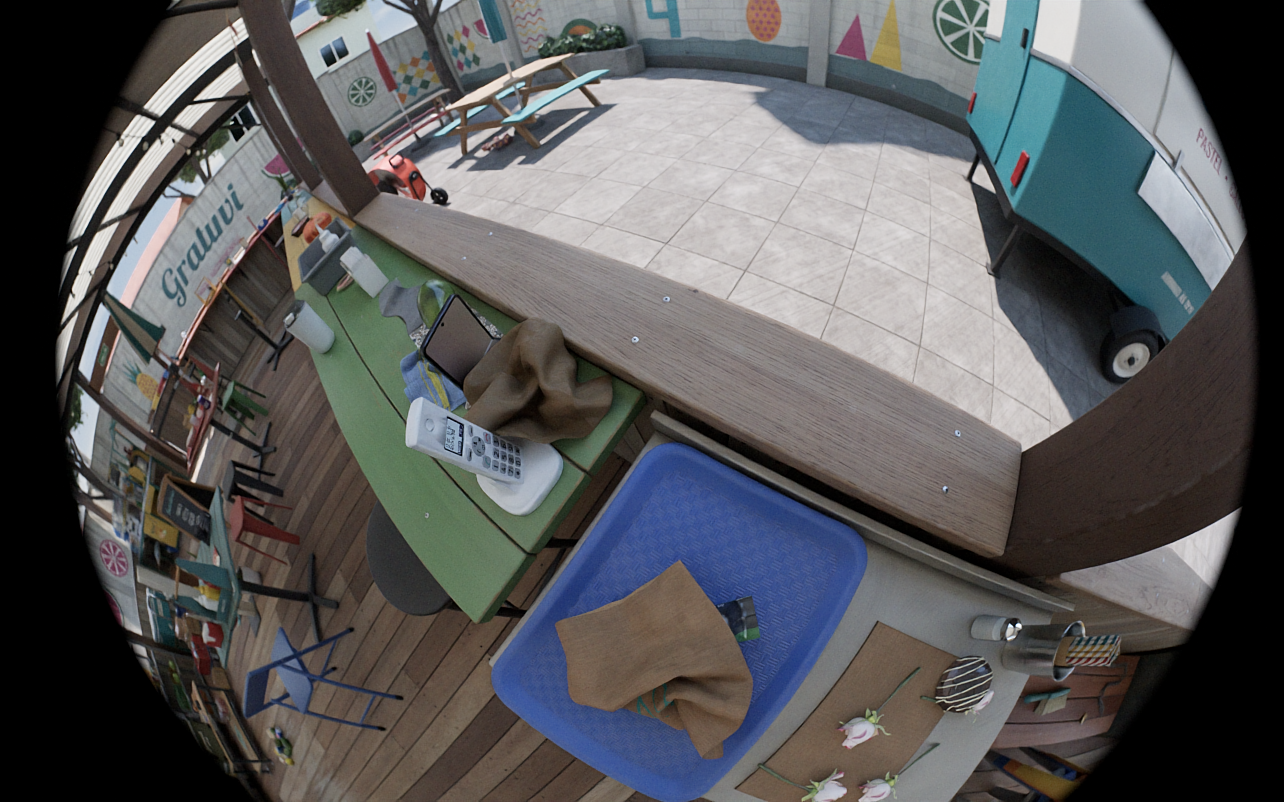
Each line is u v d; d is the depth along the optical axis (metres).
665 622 0.287
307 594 0.974
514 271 0.552
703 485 0.414
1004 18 0.710
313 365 2.000
